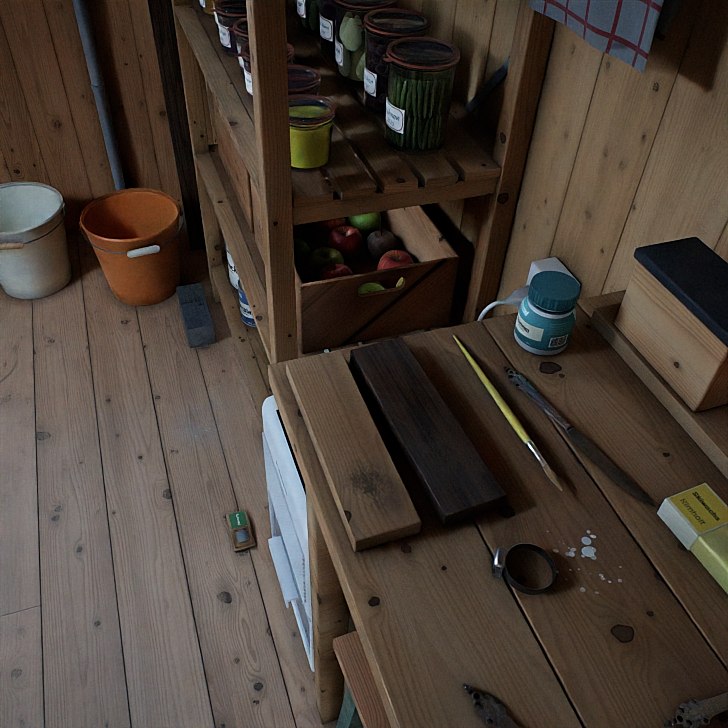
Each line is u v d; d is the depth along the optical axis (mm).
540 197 1101
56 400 1870
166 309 2152
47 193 2154
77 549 1558
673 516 609
